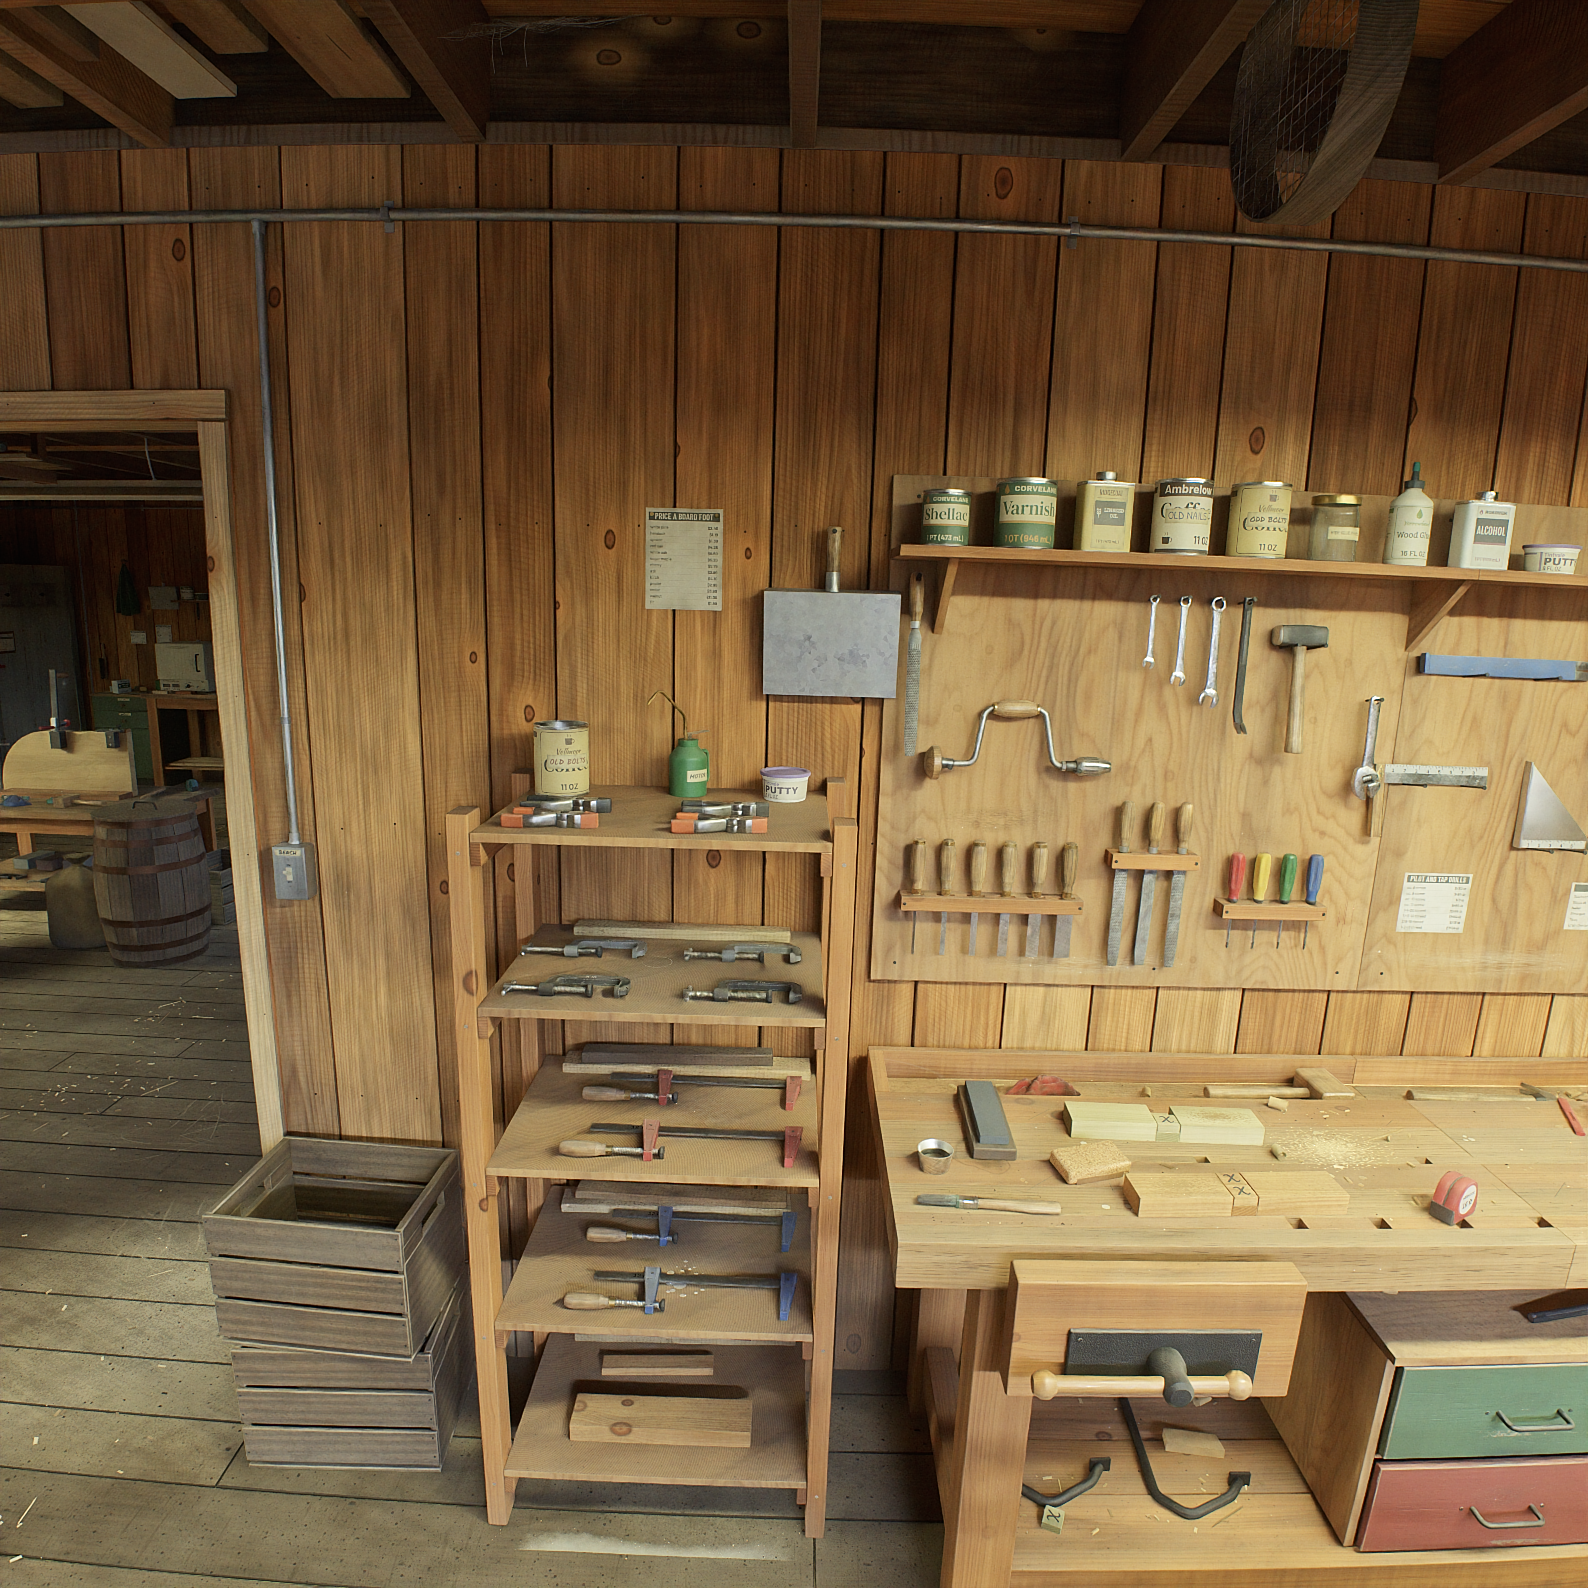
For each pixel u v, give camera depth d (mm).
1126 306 1814
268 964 2082
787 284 1811
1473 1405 1550
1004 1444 1524
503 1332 1766
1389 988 2072
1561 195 1761
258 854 2032
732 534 1906
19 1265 2507
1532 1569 1601
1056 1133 1748
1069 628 1921
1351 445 1861
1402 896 2029
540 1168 1698
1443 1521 1601
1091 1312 1366
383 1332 1863
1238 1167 1647
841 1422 2144
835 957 1609
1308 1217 1508
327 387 1853
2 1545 1736
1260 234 1784
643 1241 2007
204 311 1824
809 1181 1694
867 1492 1966
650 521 1901
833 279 1809
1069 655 1932
